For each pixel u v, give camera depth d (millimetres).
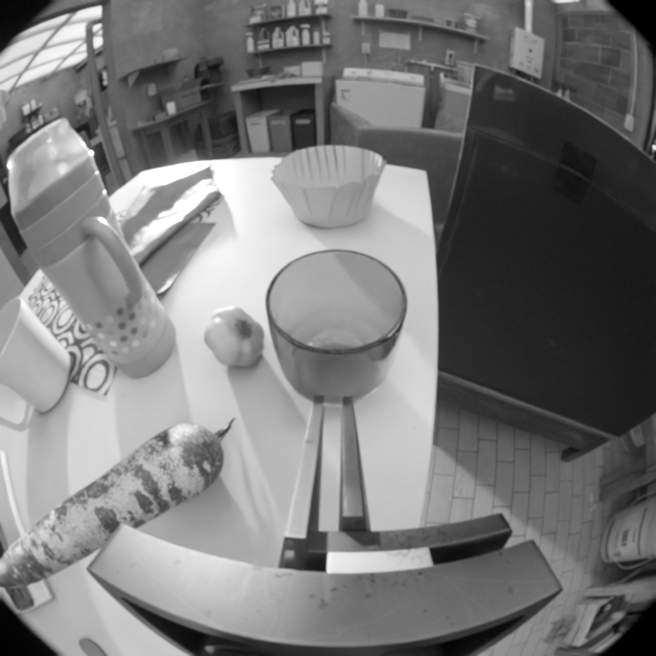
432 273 289
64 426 176
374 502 160
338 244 318
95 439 175
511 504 716
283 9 1479
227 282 284
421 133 843
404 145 876
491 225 390
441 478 812
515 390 634
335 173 390
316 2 1384
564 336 447
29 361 148
